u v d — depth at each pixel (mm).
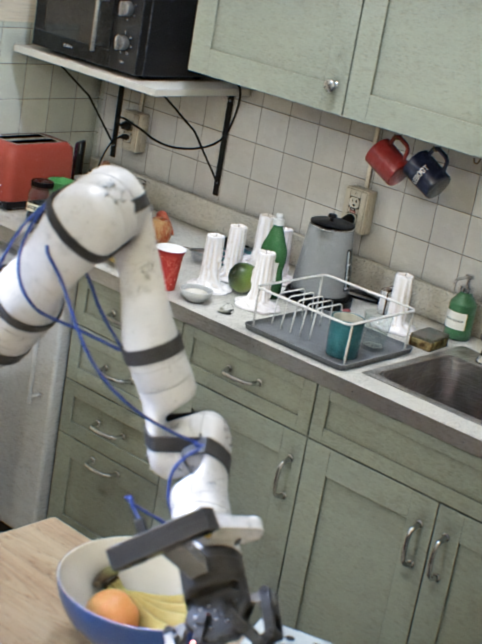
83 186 1520
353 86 3313
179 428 1647
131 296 1602
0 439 3919
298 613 3280
